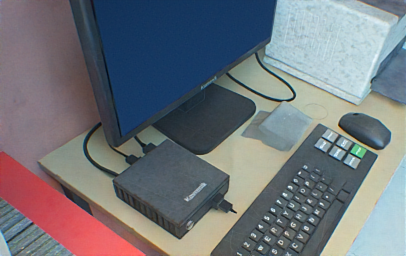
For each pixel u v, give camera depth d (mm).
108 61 443
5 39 474
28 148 584
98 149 636
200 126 683
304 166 634
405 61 905
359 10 682
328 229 563
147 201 523
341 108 793
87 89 624
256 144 691
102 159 623
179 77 575
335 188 616
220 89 763
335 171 648
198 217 550
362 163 672
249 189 619
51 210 490
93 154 628
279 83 826
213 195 557
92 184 587
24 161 590
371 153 693
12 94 518
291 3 740
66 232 472
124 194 546
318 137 694
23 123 555
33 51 513
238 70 839
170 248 531
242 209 591
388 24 664
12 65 498
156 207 518
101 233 477
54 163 606
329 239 573
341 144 685
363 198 636
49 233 469
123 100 497
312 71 808
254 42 721
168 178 554
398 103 830
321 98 808
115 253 462
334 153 667
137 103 524
